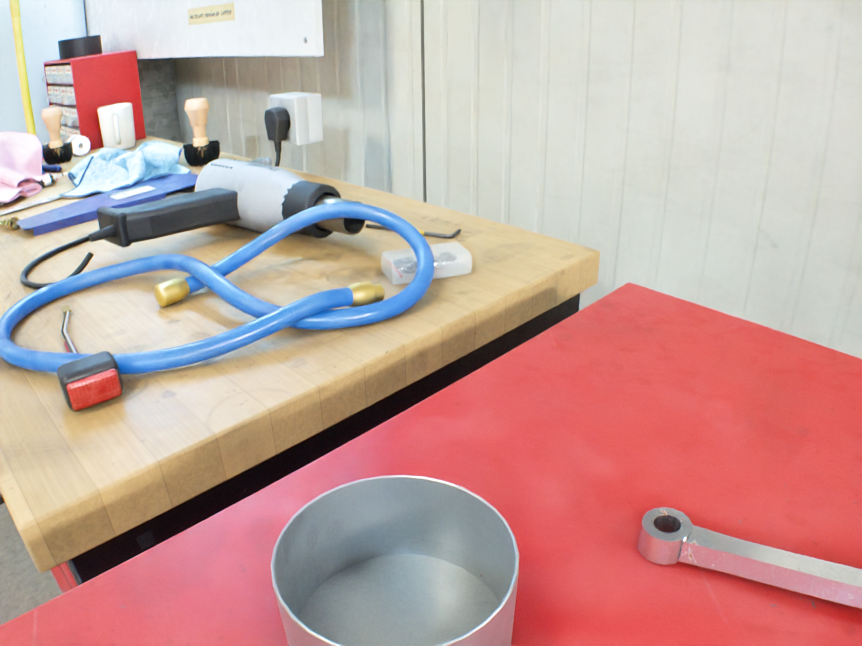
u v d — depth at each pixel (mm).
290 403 443
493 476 342
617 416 390
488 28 885
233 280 635
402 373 521
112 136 1296
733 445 358
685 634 243
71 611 248
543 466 349
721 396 406
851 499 307
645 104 762
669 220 792
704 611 253
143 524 402
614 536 298
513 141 924
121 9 1364
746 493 320
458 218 806
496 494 329
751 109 670
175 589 266
